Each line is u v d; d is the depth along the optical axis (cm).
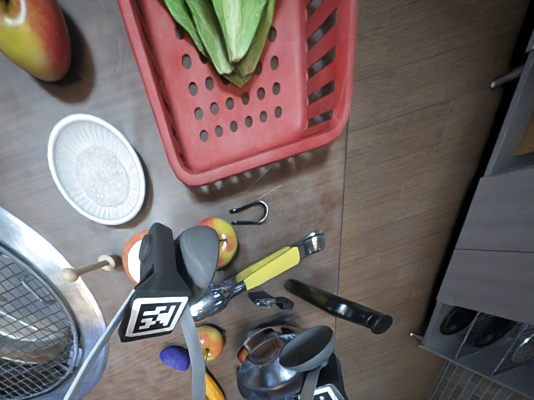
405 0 64.8
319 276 31.2
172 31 16.6
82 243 23.2
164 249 6.1
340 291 118.1
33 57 13.8
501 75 79.7
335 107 17.8
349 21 14.8
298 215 26.1
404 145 85.8
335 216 27.0
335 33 15.7
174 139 16.9
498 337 119.6
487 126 88.1
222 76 18.6
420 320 144.2
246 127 20.5
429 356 169.3
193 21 16.0
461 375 169.4
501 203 85.5
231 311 31.4
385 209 98.3
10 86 16.6
